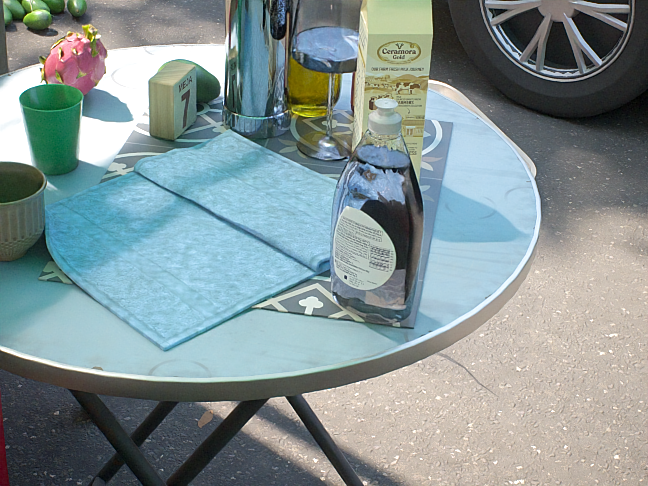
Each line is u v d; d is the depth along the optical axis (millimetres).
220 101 1790
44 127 1562
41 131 1566
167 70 1680
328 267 1447
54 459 2283
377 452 2335
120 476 2254
